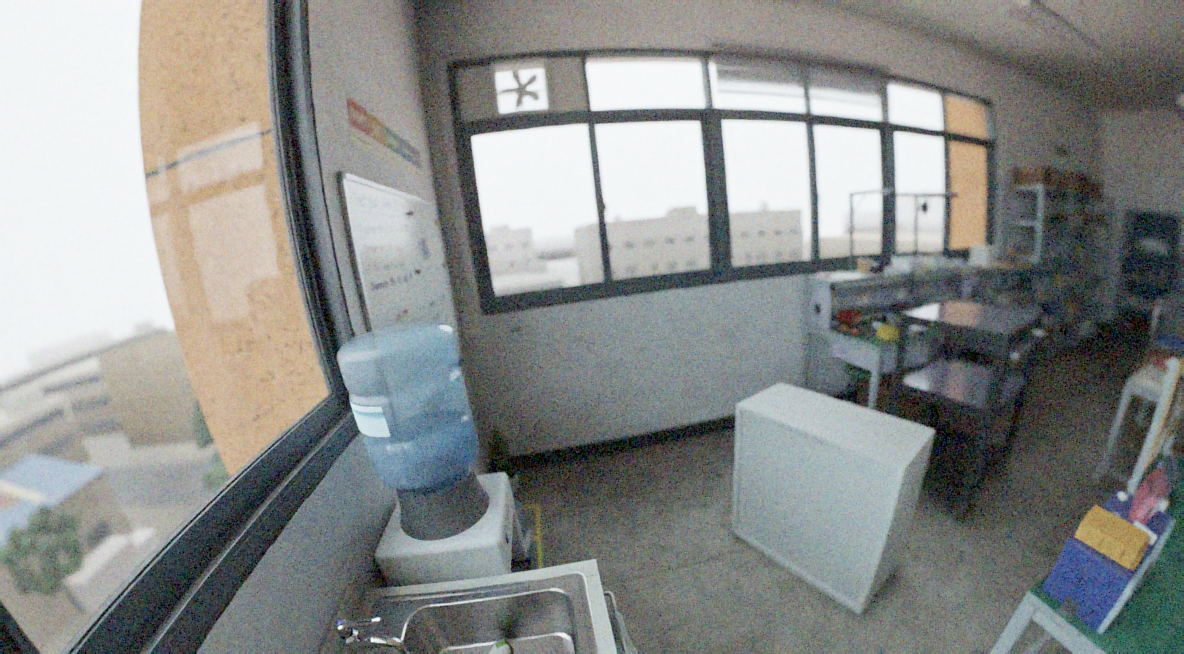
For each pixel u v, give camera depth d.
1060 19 1.168
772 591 1.539
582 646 0.641
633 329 2.646
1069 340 3.171
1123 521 0.447
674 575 1.724
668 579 1.705
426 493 0.865
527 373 2.603
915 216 2.719
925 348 2.218
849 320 2.680
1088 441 1.816
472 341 2.483
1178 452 1.136
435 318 1.851
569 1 2.002
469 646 0.777
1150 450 0.580
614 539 2.010
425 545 0.845
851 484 1.307
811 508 1.491
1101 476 1.392
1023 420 2.280
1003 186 2.908
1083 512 1.340
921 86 2.526
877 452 1.213
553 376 2.639
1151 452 0.572
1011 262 2.711
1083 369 2.748
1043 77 2.577
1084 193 2.693
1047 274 2.919
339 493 0.801
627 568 1.803
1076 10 1.339
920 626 1.179
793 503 1.573
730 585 1.615
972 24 2.027
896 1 1.977
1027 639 0.931
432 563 0.843
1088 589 0.449
